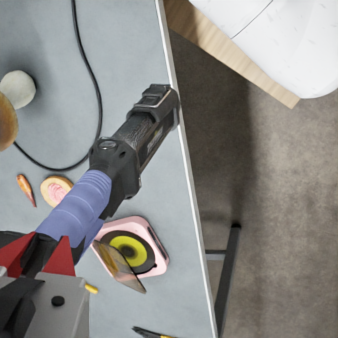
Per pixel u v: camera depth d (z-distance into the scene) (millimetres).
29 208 895
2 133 601
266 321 2001
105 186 353
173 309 945
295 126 1473
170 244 846
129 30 646
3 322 142
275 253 1776
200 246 835
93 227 333
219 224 1769
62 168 816
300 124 1465
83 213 319
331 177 1535
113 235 846
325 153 1495
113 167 373
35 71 723
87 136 765
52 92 736
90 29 661
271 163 1569
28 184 853
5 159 843
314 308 1885
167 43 657
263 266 1827
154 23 632
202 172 1663
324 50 406
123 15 636
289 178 1582
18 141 810
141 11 627
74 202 322
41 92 742
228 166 1621
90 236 329
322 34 390
